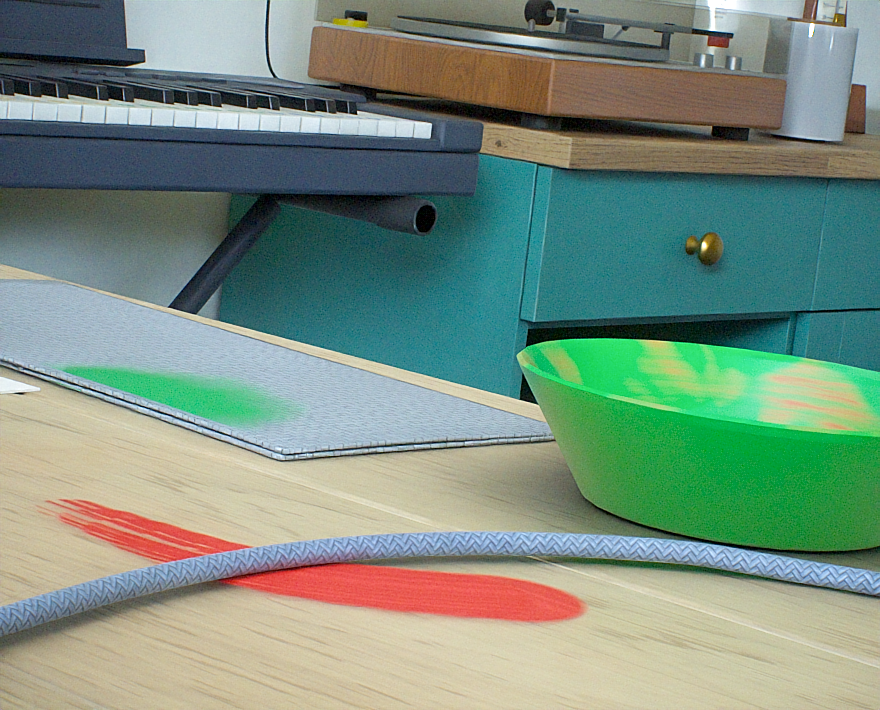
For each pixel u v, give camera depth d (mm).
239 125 1952
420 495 495
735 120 2510
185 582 396
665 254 2413
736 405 552
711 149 2405
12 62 2040
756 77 2529
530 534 447
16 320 641
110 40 2166
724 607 431
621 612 419
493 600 413
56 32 2120
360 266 2423
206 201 2538
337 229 2443
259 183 1964
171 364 600
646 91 2387
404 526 465
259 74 2562
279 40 2575
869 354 2742
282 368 617
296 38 2593
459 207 2332
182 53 2476
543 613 409
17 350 595
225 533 443
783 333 2647
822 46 2660
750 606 434
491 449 554
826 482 468
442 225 2347
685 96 2437
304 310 2478
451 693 359
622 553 452
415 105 2476
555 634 399
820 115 2673
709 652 399
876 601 449
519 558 450
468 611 404
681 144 2366
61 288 715
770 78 2550
